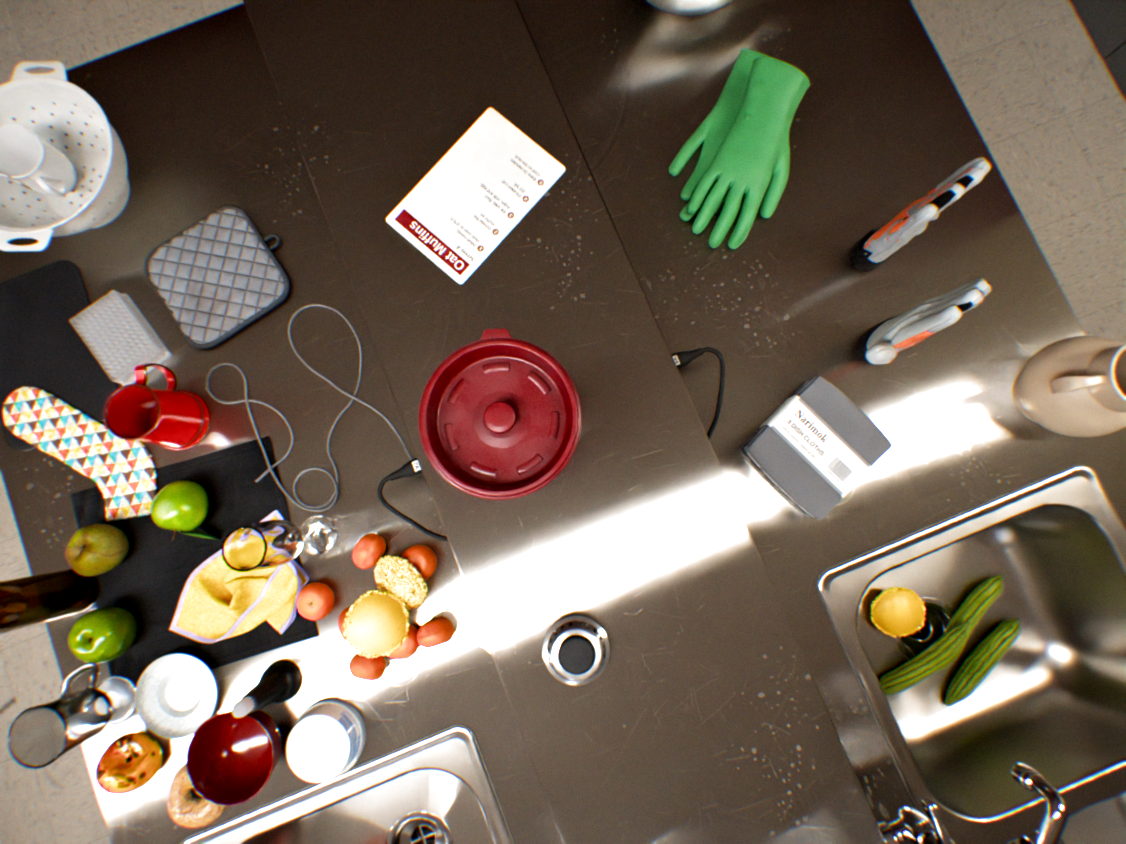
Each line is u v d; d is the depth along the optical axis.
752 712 0.743
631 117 0.990
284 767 0.885
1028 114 1.941
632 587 0.762
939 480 0.915
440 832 1.072
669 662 0.751
